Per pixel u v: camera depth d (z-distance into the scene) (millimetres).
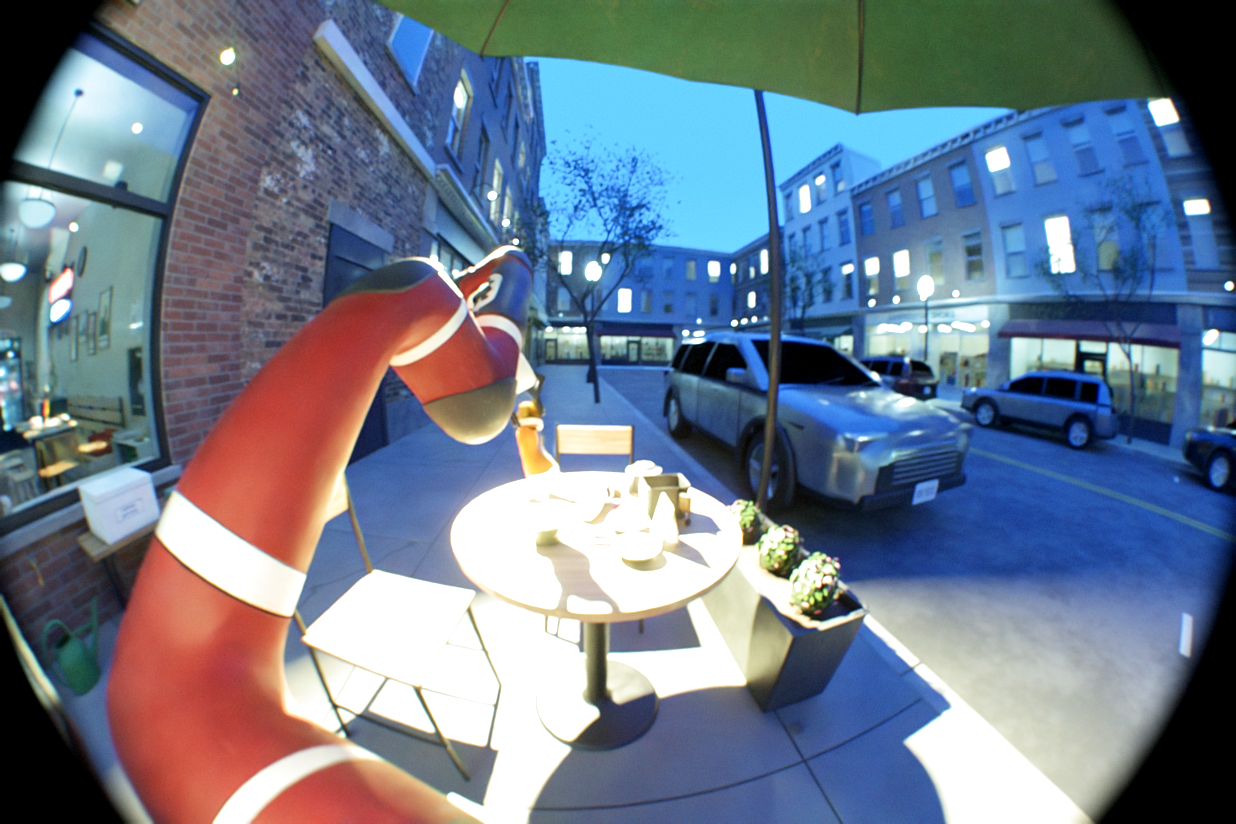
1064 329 4867
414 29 2646
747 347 3495
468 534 737
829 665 821
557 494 1007
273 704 76
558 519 767
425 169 4212
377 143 2917
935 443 1896
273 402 154
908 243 12126
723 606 1254
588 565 651
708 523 831
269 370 166
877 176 12825
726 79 689
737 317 31584
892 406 2232
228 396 1500
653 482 931
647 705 909
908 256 12278
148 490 661
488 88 6533
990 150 6350
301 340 188
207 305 1245
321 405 179
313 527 165
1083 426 2945
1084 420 2927
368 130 2660
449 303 312
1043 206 4921
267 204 1613
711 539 751
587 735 783
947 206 9401
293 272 2101
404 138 3317
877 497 1827
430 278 295
